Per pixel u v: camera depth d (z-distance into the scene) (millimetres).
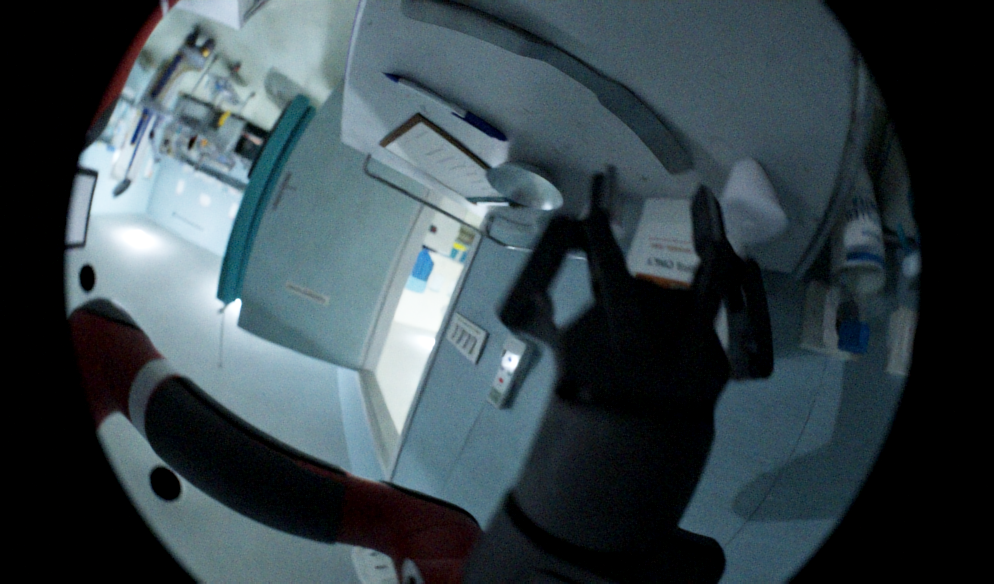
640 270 207
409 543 96
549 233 112
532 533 50
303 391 1674
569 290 495
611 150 190
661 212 208
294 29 740
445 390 694
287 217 1208
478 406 568
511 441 455
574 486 52
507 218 532
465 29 105
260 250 1133
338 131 1276
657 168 179
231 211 2966
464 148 291
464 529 118
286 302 1264
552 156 242
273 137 1166
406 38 128
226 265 1138
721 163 125
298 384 1716
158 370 53
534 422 436
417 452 690
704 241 96
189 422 56
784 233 125
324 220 1342
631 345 76
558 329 101
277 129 1167
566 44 105
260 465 83
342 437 1438
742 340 71
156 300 833
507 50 125
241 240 1178
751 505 88
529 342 527
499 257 719
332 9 646
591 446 56
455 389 660
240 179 2961
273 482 81
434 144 300
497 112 202
